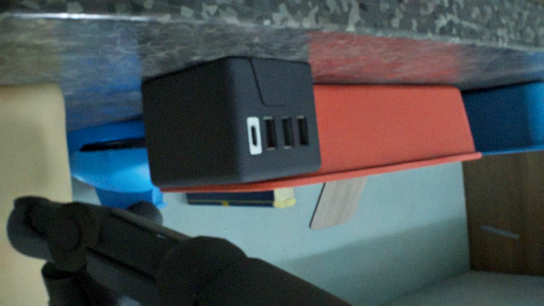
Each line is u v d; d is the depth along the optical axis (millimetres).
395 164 359
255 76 225
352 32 199
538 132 441
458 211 938
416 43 231
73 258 104
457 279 898
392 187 841
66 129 453
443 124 398
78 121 400
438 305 768
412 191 868
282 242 714
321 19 189
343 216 638
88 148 485
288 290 86
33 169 221
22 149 219
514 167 863
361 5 201
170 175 247
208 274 91
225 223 667
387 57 262
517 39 268
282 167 234
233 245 98
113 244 102
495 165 892
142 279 96
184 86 236
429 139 385
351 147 338
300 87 247
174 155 244
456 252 929
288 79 240
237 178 219
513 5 268
